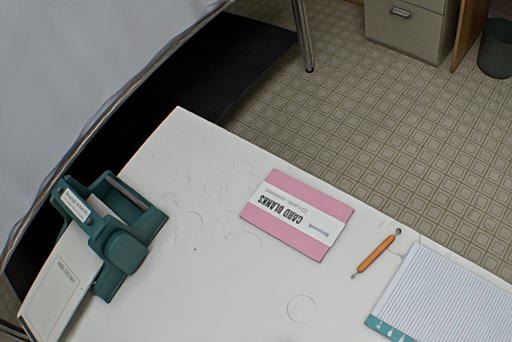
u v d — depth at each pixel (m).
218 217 0.917
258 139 1.938
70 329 0.817
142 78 1.172
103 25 0.885
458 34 1.801
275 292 0.838
